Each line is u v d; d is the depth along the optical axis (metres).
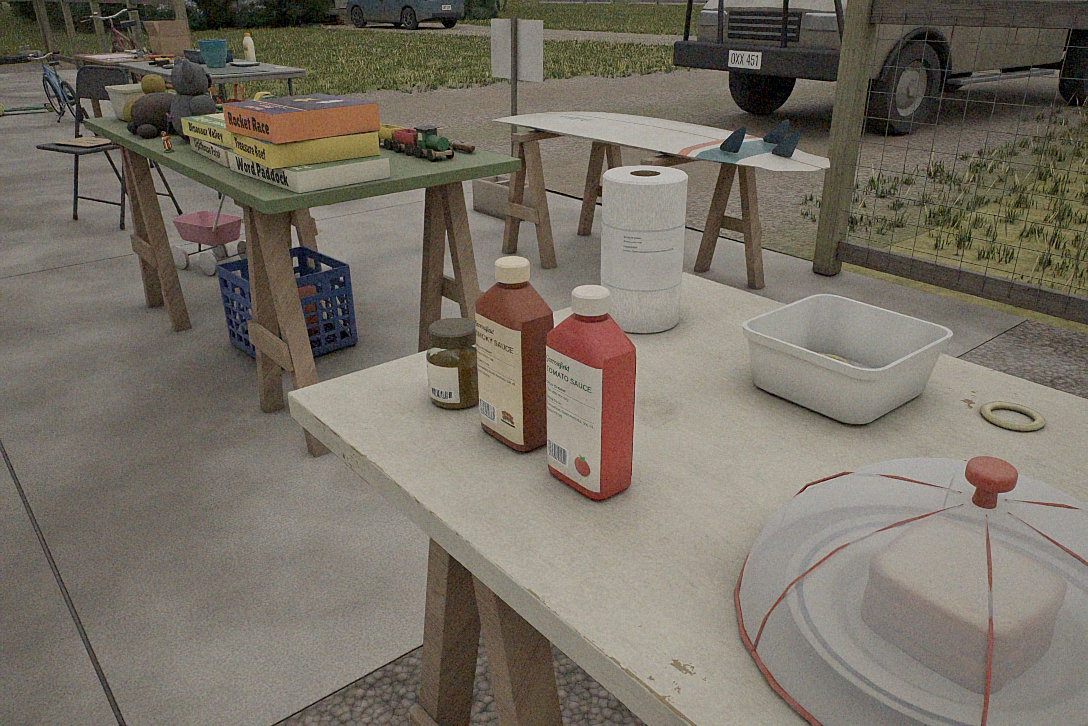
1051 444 0.884
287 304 2.249
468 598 0.995
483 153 2.458
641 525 0.760
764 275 3.773
